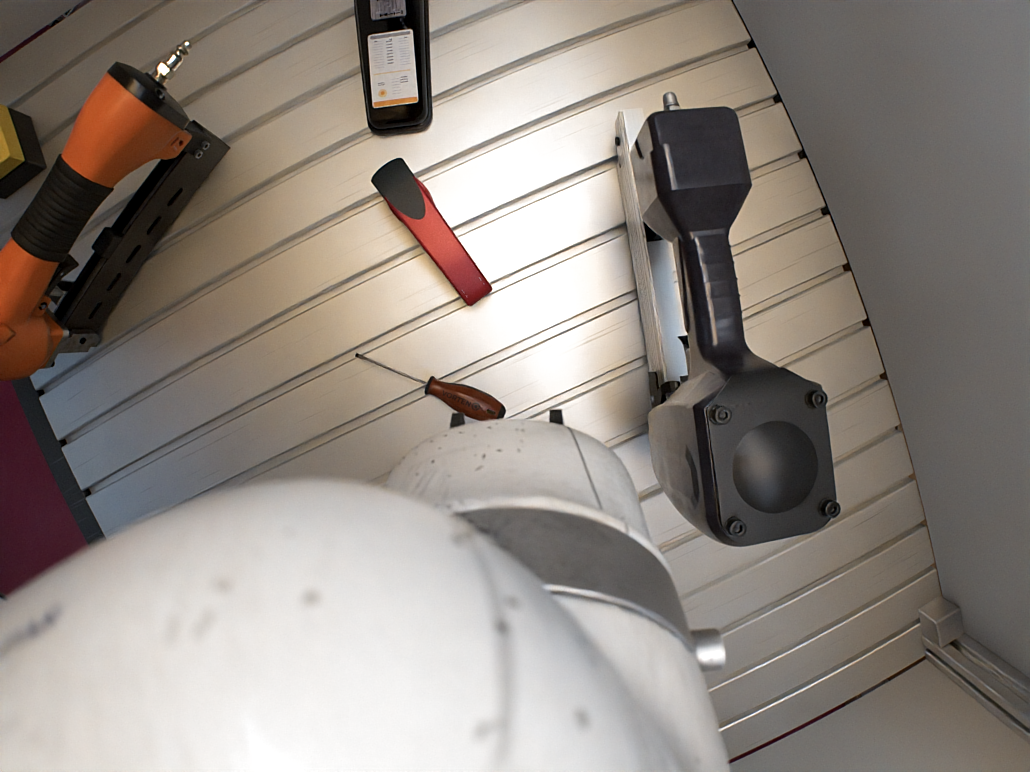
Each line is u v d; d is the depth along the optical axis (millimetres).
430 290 505
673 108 341
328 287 501
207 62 467
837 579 558
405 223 451
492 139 490
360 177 489
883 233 443
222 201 487
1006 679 458
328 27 479
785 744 572
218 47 466
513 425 151
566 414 524
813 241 510
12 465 1354
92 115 317
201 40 464
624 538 105
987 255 338
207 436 515
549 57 481
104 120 320
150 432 513
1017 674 450
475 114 485
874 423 536
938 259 390
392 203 447
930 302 421
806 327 521
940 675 544
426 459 144
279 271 498
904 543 556
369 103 459
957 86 295
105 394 506
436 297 506
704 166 310
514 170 493
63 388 503
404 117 462
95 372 503
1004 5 237
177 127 372
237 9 461
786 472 279
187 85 469
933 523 540
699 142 310
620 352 518
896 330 484
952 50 284
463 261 464
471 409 495
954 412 444
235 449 518
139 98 325
